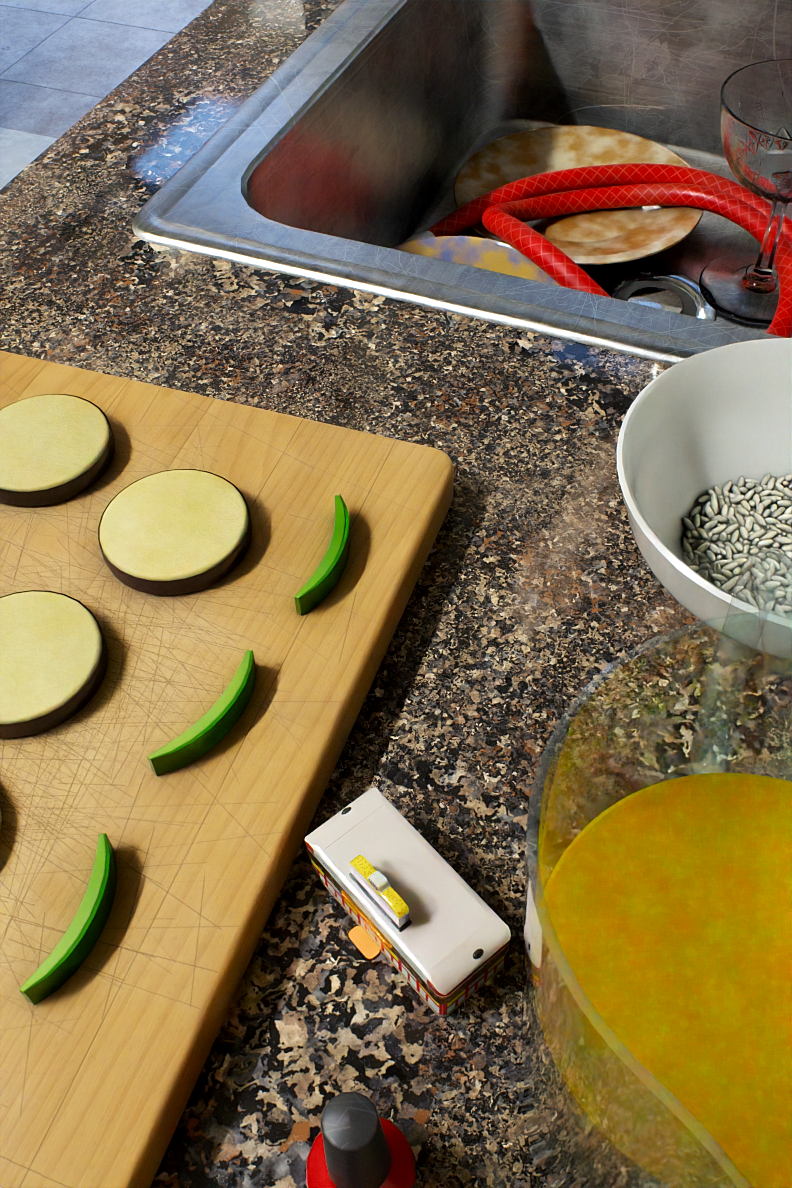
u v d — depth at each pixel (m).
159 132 0.682
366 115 0.774
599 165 0.892
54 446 0.464
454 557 0.465
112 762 0.382
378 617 0.418
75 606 0.411
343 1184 0.282
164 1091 0.315
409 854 0.354
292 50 0.744
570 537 0.470
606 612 0.445
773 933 0.267
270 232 0.608
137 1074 0.318
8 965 0.339
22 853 0.362
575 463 0.497
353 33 0.752
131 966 0.338
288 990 0.355
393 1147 0.297
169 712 0.394
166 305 0.574
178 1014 0.329
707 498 0.451
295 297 0.576
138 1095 0.315
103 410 0.493
